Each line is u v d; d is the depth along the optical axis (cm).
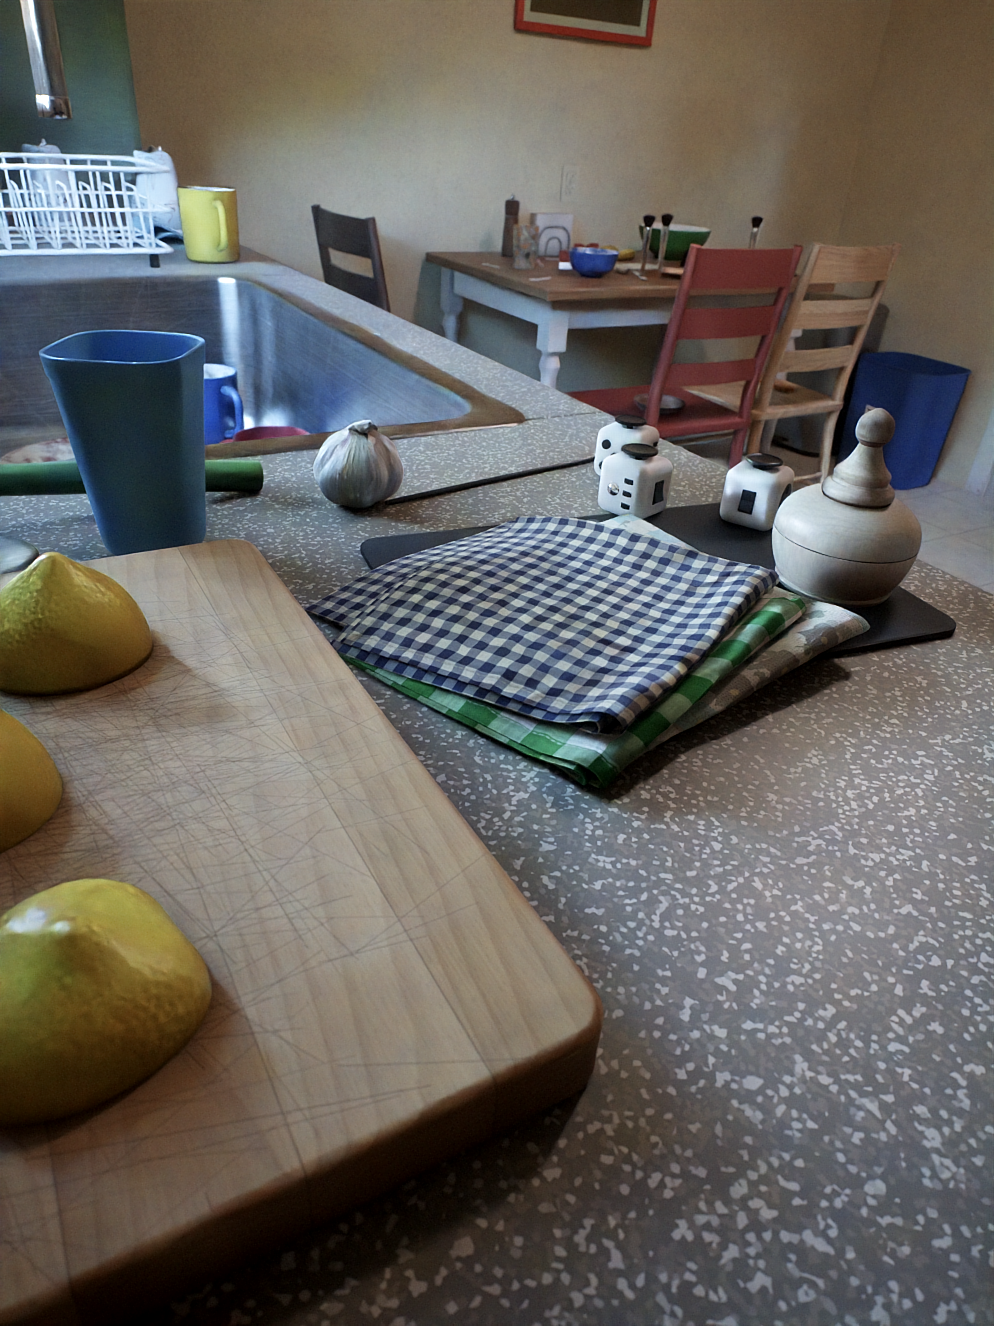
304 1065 18.6
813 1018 22.9
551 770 31.1
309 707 29.8
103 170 112.5
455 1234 17.9
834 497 41.8
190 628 33.8
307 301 104.7
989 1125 20.6
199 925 21.6
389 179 267.9
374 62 250.2
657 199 316.8
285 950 21.1
